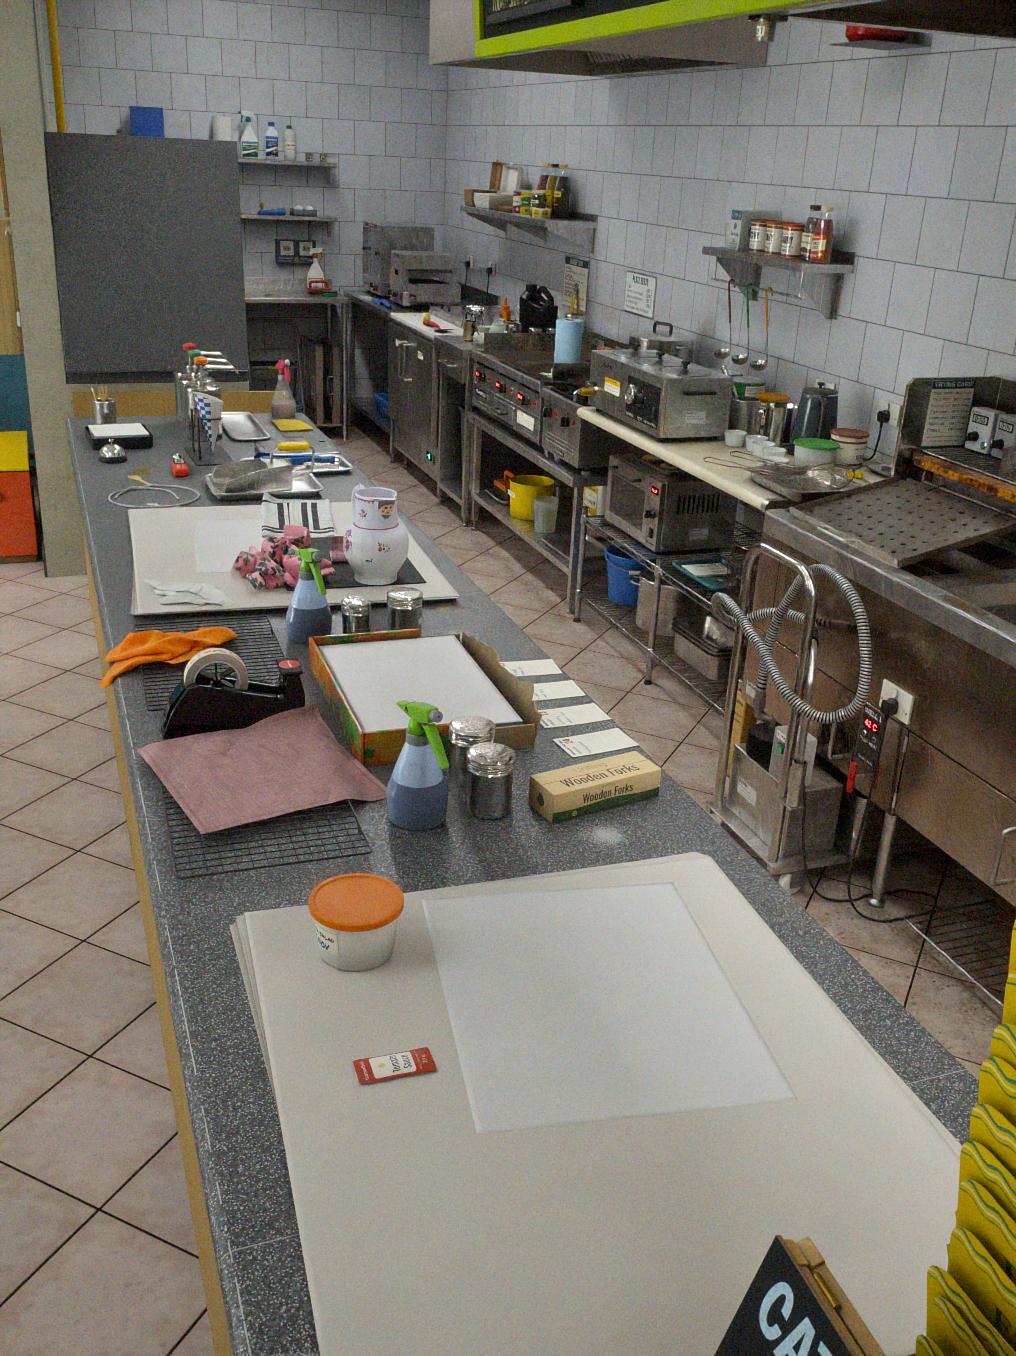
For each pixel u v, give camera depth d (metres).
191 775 1.908
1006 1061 0.721
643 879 1.713
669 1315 1.069
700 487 4.492
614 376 4.571
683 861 1.762
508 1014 1.431
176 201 5.013
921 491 3.446
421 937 1.563
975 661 2.766
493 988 1.474
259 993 1.446
